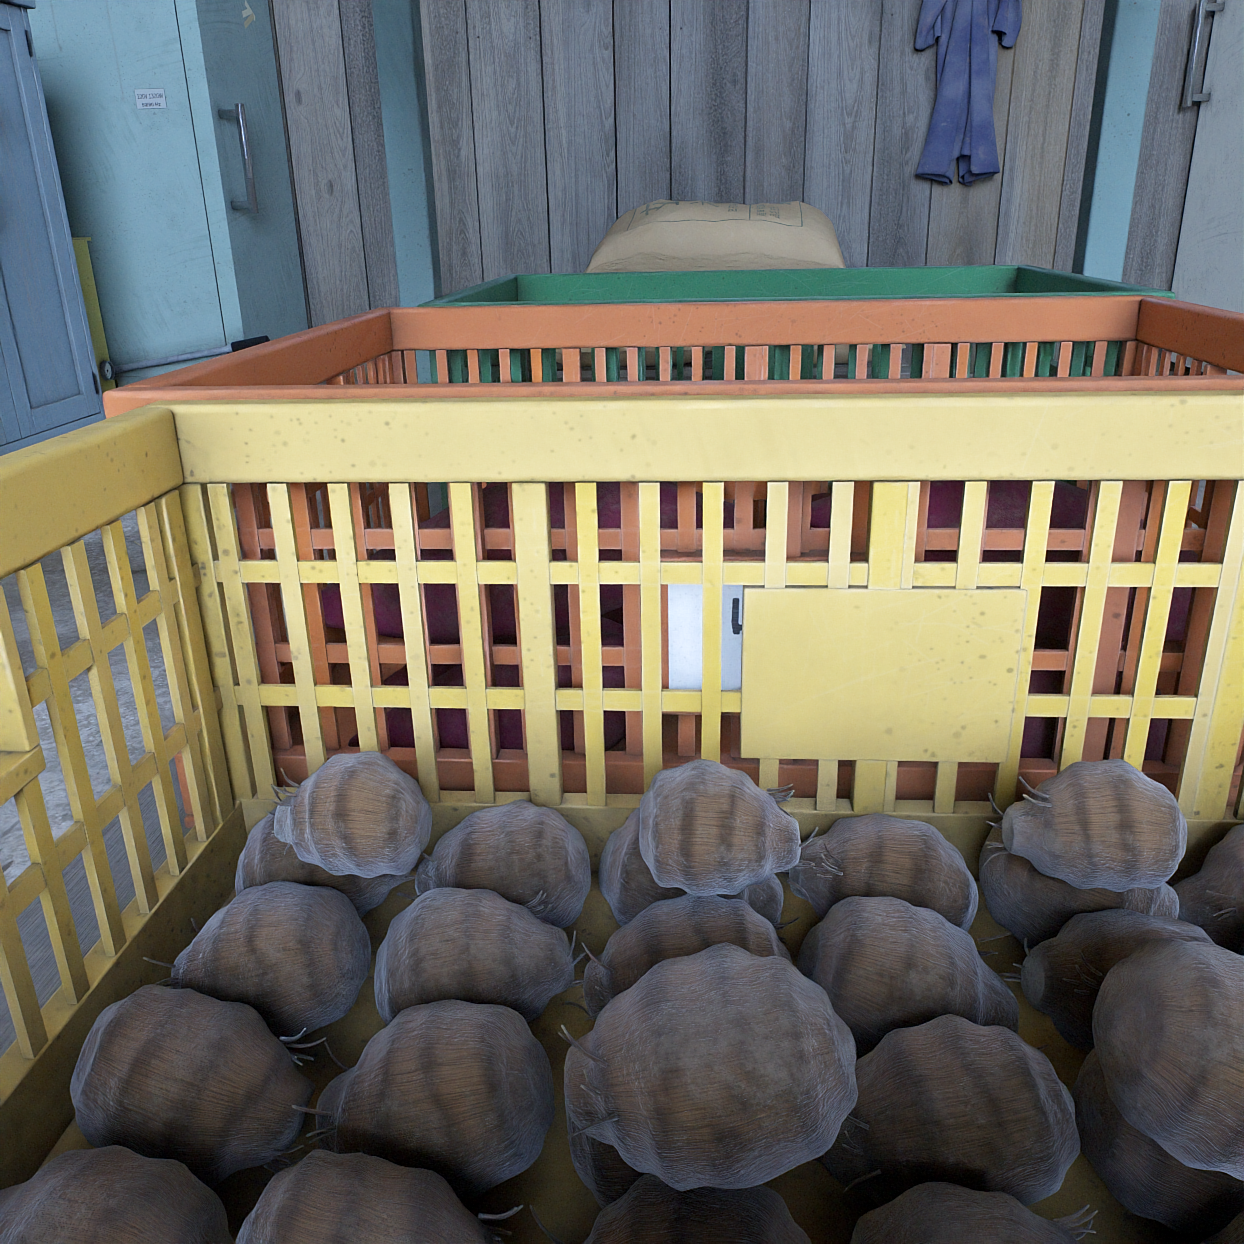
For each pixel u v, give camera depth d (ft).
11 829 2.874
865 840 1.199
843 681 1.281
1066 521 1.474
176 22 7.962
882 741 1.305
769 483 1.204
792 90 9.305
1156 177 9.331
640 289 3.550
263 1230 0.758
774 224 7.907
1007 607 1.232
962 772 1.442
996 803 1.326
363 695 1.341
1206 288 8.901
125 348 8.879
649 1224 0.749
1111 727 1.436
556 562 1.259
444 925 1.070
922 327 2.326
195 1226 0.794
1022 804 1.112
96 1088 0.911
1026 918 1.187
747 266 7.939
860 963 1.018
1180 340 2.074
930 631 1.249
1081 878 1.072
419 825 1.122
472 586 1.276
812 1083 0.709
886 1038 0.935
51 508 0.994
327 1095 0.952
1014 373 2.481
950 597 1.233
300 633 1.316
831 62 9.205
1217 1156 0.734
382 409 1.206
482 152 9.688
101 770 3.171
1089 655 1.248
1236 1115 0.713
